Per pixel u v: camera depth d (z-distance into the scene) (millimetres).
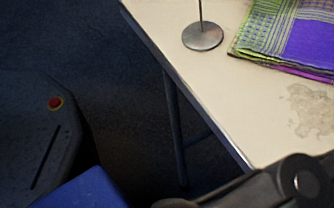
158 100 1378
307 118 424
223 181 1165
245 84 462
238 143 415
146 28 540
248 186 112
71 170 979
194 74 480
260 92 452
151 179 1196
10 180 951
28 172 959
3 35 1687
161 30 534
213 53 497
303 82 454
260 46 471
